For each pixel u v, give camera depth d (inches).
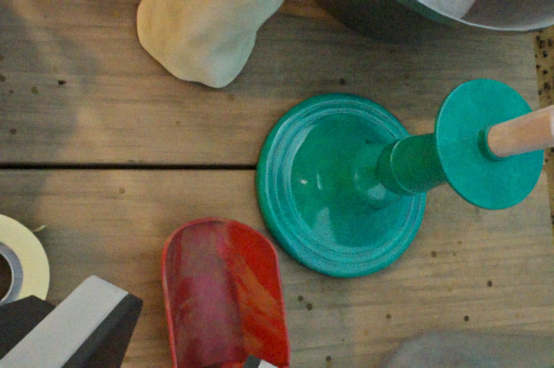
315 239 12.36
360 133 12.65
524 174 8.89
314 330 12.52
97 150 11.35
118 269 11.25
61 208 11.01
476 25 10.66
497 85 8.90
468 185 8.50
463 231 14.14
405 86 14.02
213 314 11.66
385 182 10.63
